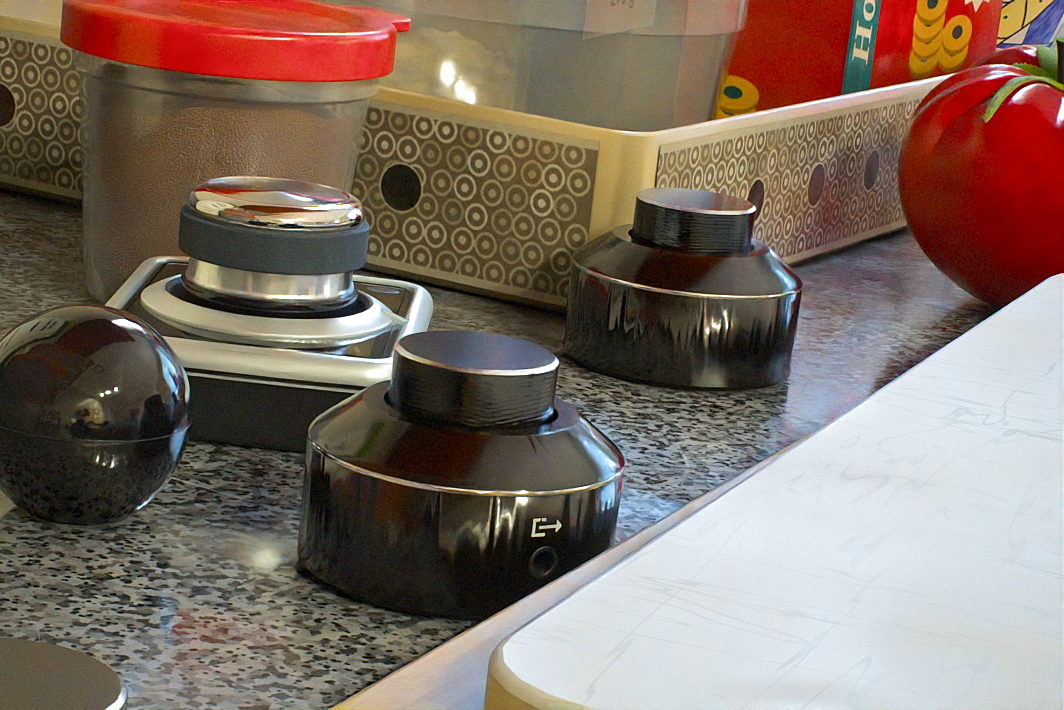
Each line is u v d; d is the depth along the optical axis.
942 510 0.405
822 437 0.440
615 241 0.566
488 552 0.397
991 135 0.641
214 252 0.490
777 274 0.563
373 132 0.627
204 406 0.475
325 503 0.406
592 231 0.604
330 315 0.496
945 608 0.358
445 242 0.622
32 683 0.260
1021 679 0.334
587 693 0.312
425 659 0.343
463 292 0.626
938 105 0.661
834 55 0.740
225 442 0.479
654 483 0.486
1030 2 0.968
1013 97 0.648
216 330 0.485
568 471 0.403
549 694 0.311
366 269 0.638
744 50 0.754
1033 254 0.639
